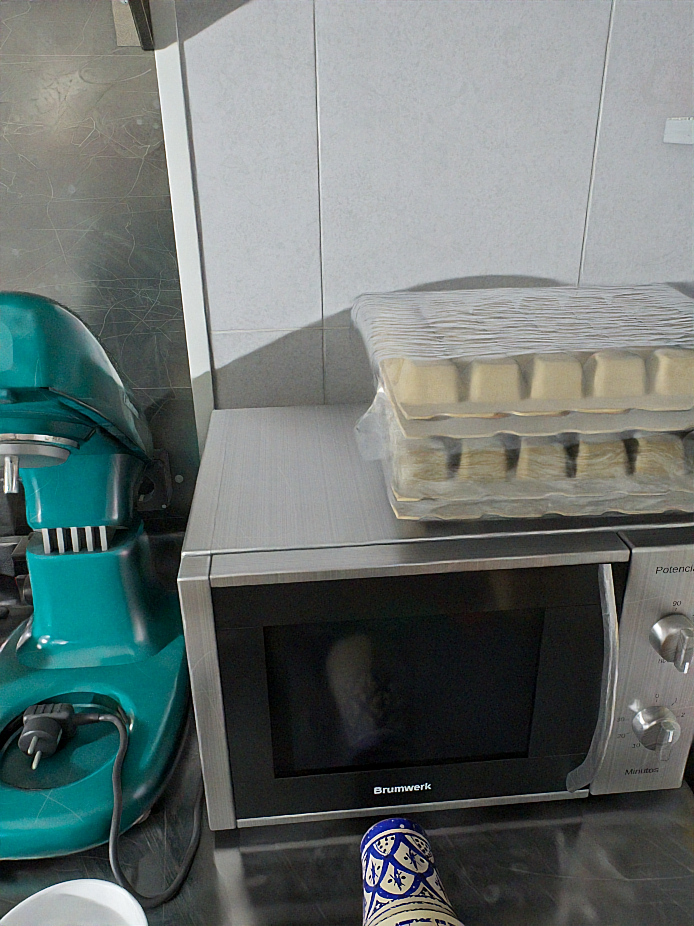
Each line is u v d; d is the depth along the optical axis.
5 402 0.561
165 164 0.839
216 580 0.552
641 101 0.859
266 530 0.606
